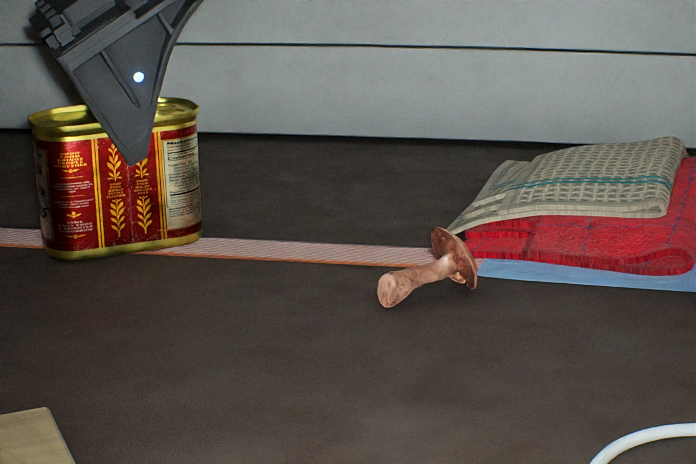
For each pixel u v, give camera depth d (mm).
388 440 491
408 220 781
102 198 697
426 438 492
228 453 480
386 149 963
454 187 855
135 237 713
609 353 573
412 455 479
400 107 972
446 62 955
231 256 711
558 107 951
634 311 624
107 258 712
